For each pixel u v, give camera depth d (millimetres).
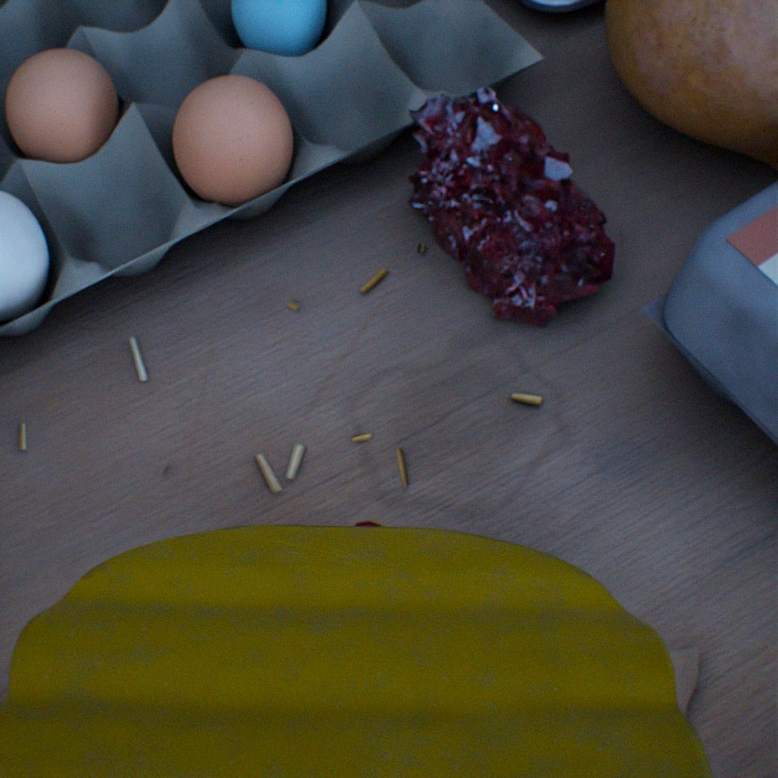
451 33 556
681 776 152
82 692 169
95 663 173
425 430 453
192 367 484
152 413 473
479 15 548
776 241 394
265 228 521
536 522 425
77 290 478
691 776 152
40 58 509
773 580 399
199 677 172
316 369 476
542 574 197
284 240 516
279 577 196
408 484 441
